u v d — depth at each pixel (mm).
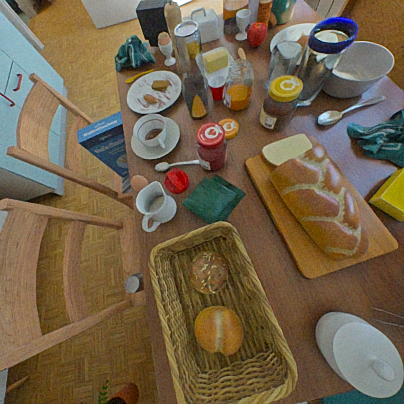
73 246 524
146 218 326
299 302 314
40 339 355
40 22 2755
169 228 405
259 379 250
